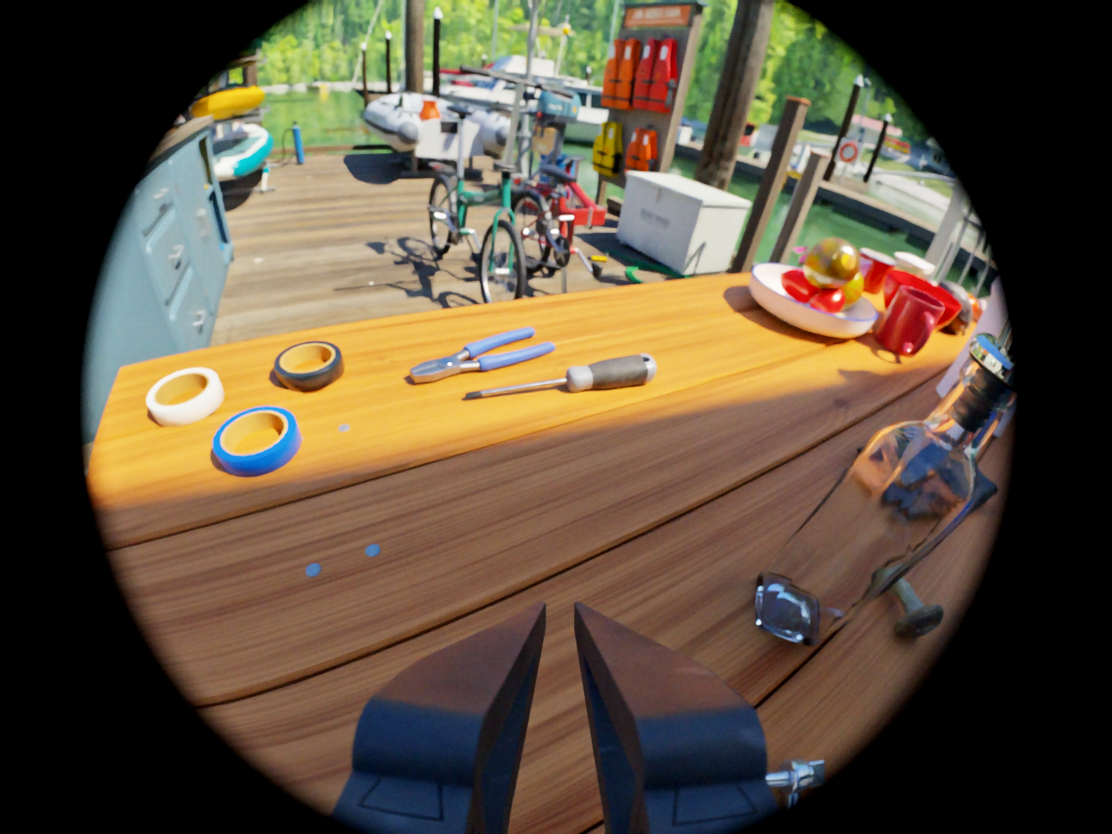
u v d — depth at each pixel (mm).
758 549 307
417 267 2556
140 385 366
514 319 552
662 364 504
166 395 350
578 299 626
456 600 254
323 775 169
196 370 367
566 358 490
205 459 310
